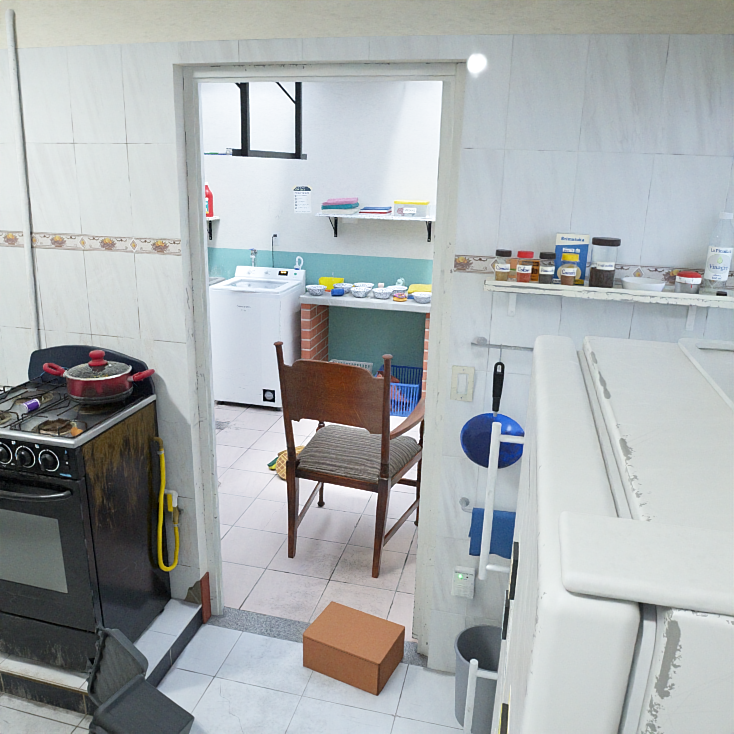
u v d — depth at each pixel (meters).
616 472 0.493
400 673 2.352
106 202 2.171
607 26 1.683
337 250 5.038
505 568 0.922
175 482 2.421
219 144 5.028
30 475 1.942
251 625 2.581
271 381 4.759
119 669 1.987
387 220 4.881
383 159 4.764
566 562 0.334
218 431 4.455
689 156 1.721
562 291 1.753
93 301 2.290
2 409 2.125
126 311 2.269
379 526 2.857
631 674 0.345
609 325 1.893
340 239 5.008
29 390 2.308
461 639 2.164
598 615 0.326
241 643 2.480
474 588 2.242
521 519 0.699
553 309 1.919
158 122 2.050
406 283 4.980
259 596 2.759
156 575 2.396
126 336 2.297
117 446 2.081
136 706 1.783
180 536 2.487
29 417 1.964
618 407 0.590
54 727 2.070
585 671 0.335
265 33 1.896
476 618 2.273
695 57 1.654
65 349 2.302
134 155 2.101
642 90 1.705
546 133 1.791
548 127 1.786
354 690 2.269
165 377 2.305
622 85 1.713
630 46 1.683
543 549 0.377
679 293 1.684
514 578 0.655
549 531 0.390
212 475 2.456
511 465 2.085
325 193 4.937
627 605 0.325
